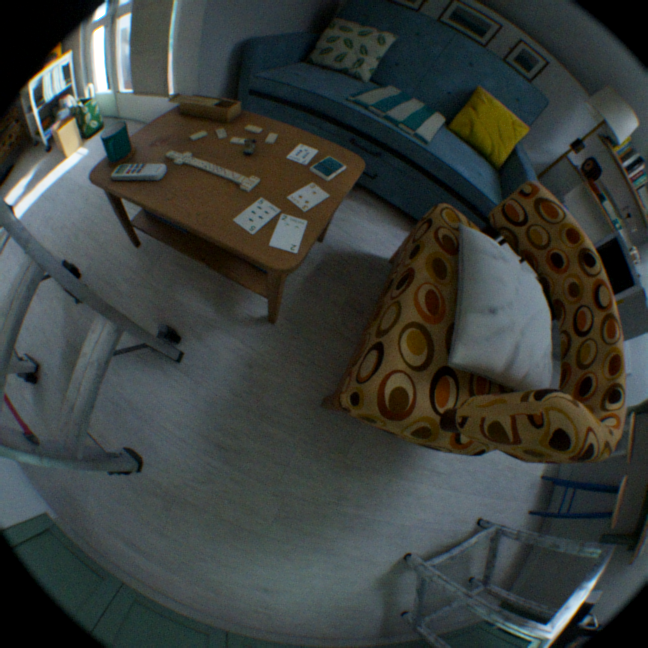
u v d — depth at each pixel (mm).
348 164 596
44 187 524
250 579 519
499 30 448
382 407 443
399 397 447
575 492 904
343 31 648
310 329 872
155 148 424
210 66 564
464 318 456
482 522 810
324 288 935
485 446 487
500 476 957
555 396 231
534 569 735
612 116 323
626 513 393
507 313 444
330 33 661
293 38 633
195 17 255
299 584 562
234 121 530
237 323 794
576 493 891
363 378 503
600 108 359
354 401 503
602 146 679
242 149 503
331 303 926
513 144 876
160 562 422
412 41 674
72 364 523
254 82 697
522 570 807
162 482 553
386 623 547
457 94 862
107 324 403
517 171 867
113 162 363
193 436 643
